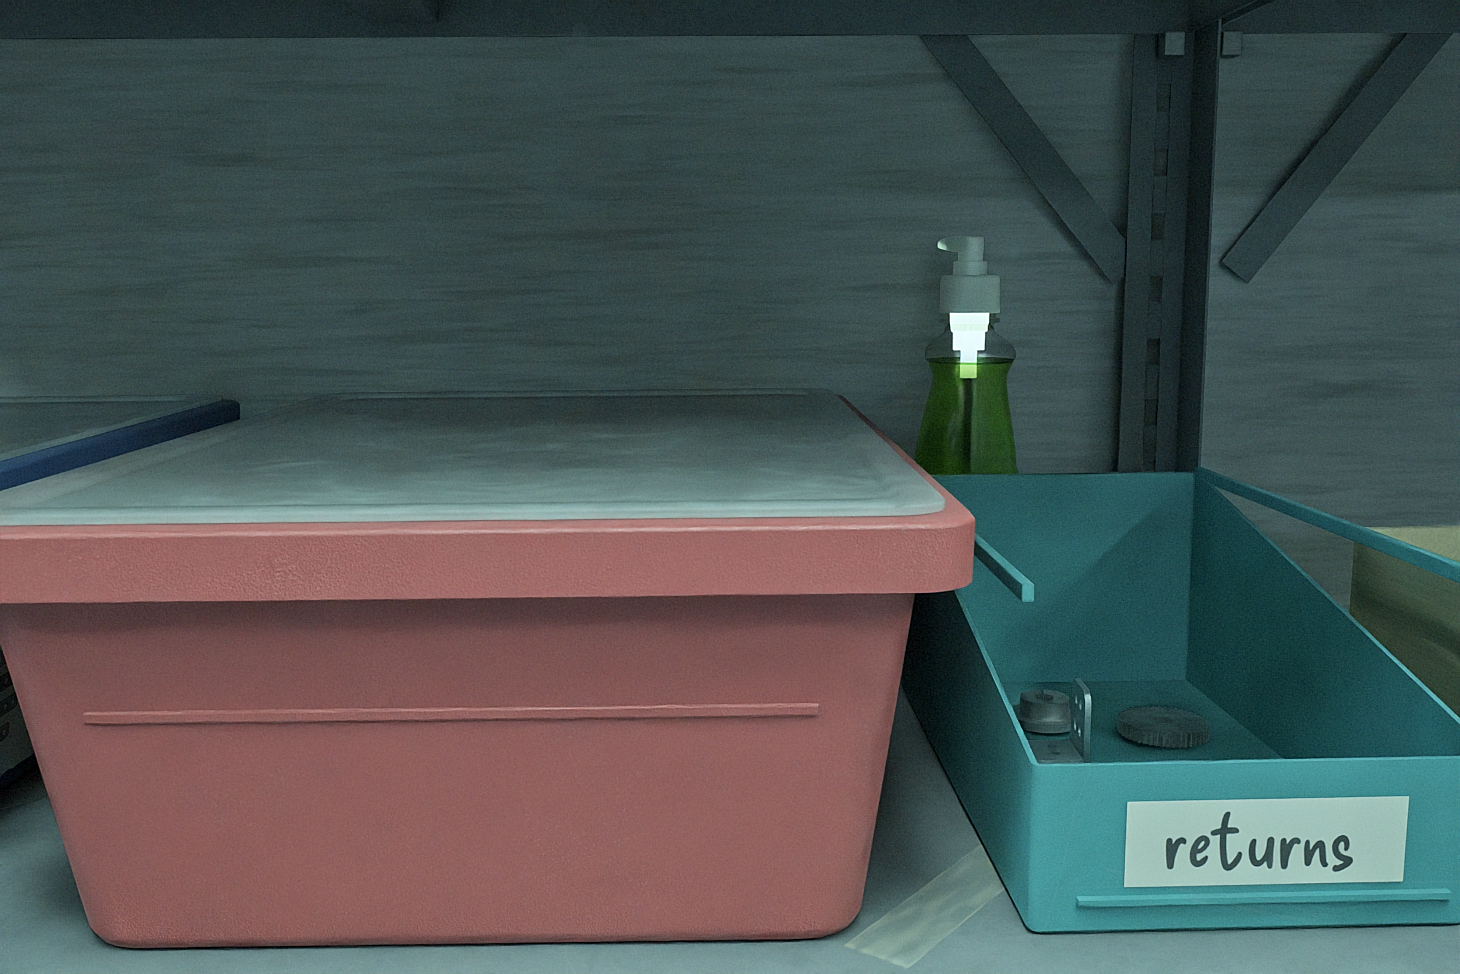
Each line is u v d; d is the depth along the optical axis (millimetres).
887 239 813
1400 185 817
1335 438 840
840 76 798
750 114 800
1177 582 671
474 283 810
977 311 731
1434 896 419
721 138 801
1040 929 421
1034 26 775
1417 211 820
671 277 813
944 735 559
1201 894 420
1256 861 418
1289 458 842
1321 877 420
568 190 803
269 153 795
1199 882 419
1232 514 618
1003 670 676
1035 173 795
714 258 812
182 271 804
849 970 402
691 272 813
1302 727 549
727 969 403
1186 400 803
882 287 818
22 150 791
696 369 822
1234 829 417
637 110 797
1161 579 671
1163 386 815
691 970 402
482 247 807
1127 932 423
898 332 822
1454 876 422
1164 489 663
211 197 798
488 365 818
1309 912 422
